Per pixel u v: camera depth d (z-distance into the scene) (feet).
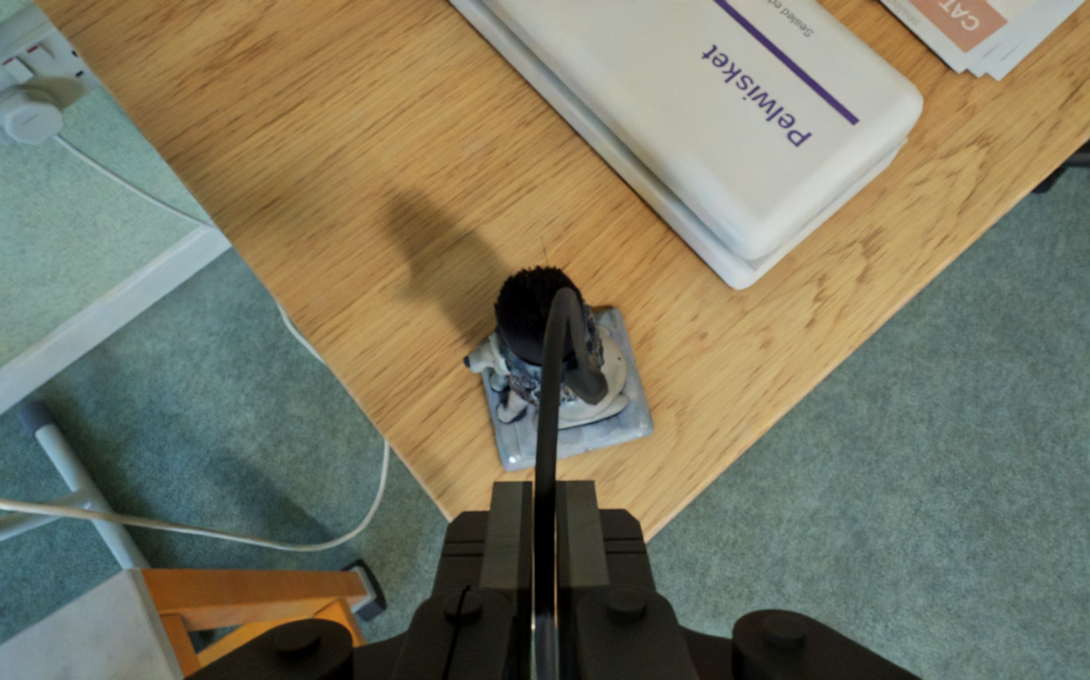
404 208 1.492
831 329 1.396
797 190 1.236
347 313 1.434
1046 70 1.531
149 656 1.706
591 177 1.498
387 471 3.722
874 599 3.492
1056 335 3.809
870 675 0.316
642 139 1.293
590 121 1.432
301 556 3.624
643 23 1.333
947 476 3.634
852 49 1.304
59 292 3.599
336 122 1.550
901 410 3.727
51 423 3.774
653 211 1.473
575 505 0.454
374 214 1.490
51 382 3.905
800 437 3.705
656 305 1.419
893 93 1.278
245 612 2.263
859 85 1.284
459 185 1.502
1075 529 3.553
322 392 3.844
